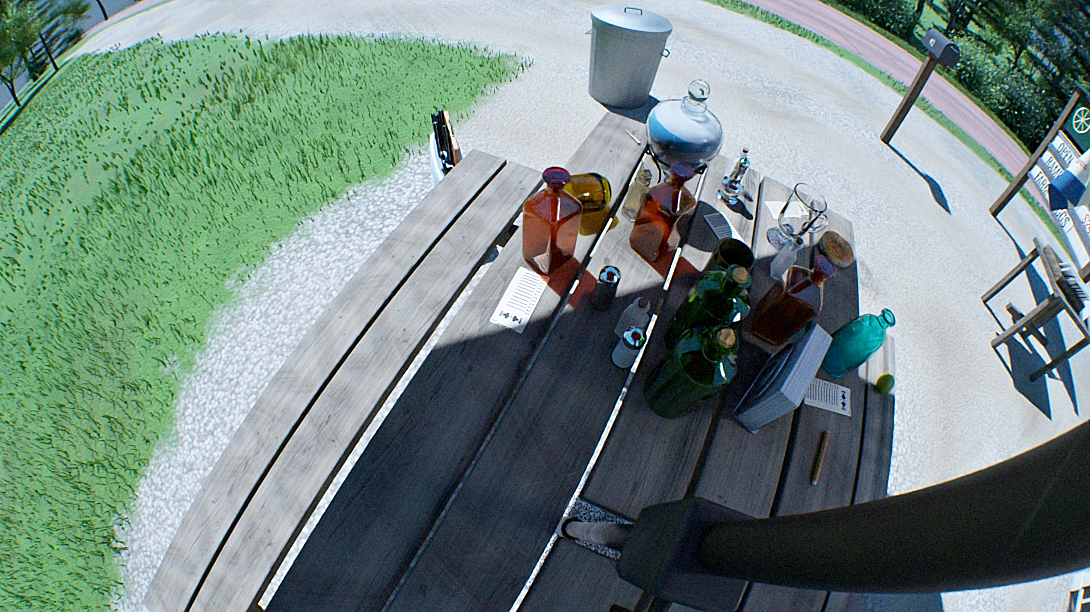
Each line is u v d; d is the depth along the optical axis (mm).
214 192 1825
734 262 659
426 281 1021
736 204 807
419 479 491
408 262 1052
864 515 92
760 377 583
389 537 443
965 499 52
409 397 554
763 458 513
